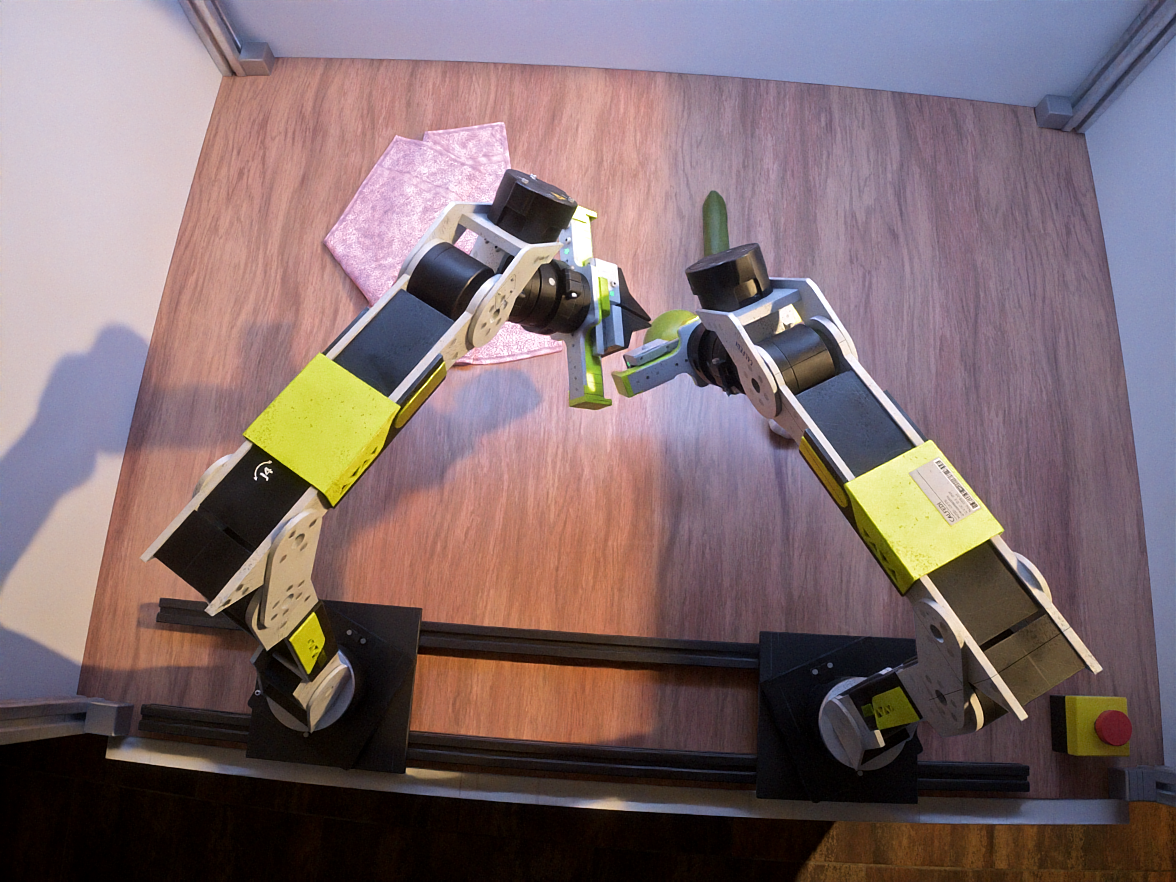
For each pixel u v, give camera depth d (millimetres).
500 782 859
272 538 443
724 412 978
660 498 947
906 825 1591
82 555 878
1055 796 854
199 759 860
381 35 1078
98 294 877
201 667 886
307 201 1057
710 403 981
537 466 957
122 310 928
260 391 980
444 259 526
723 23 1021
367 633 850
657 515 941
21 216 735
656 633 903
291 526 444
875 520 465
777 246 1043
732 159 1081
